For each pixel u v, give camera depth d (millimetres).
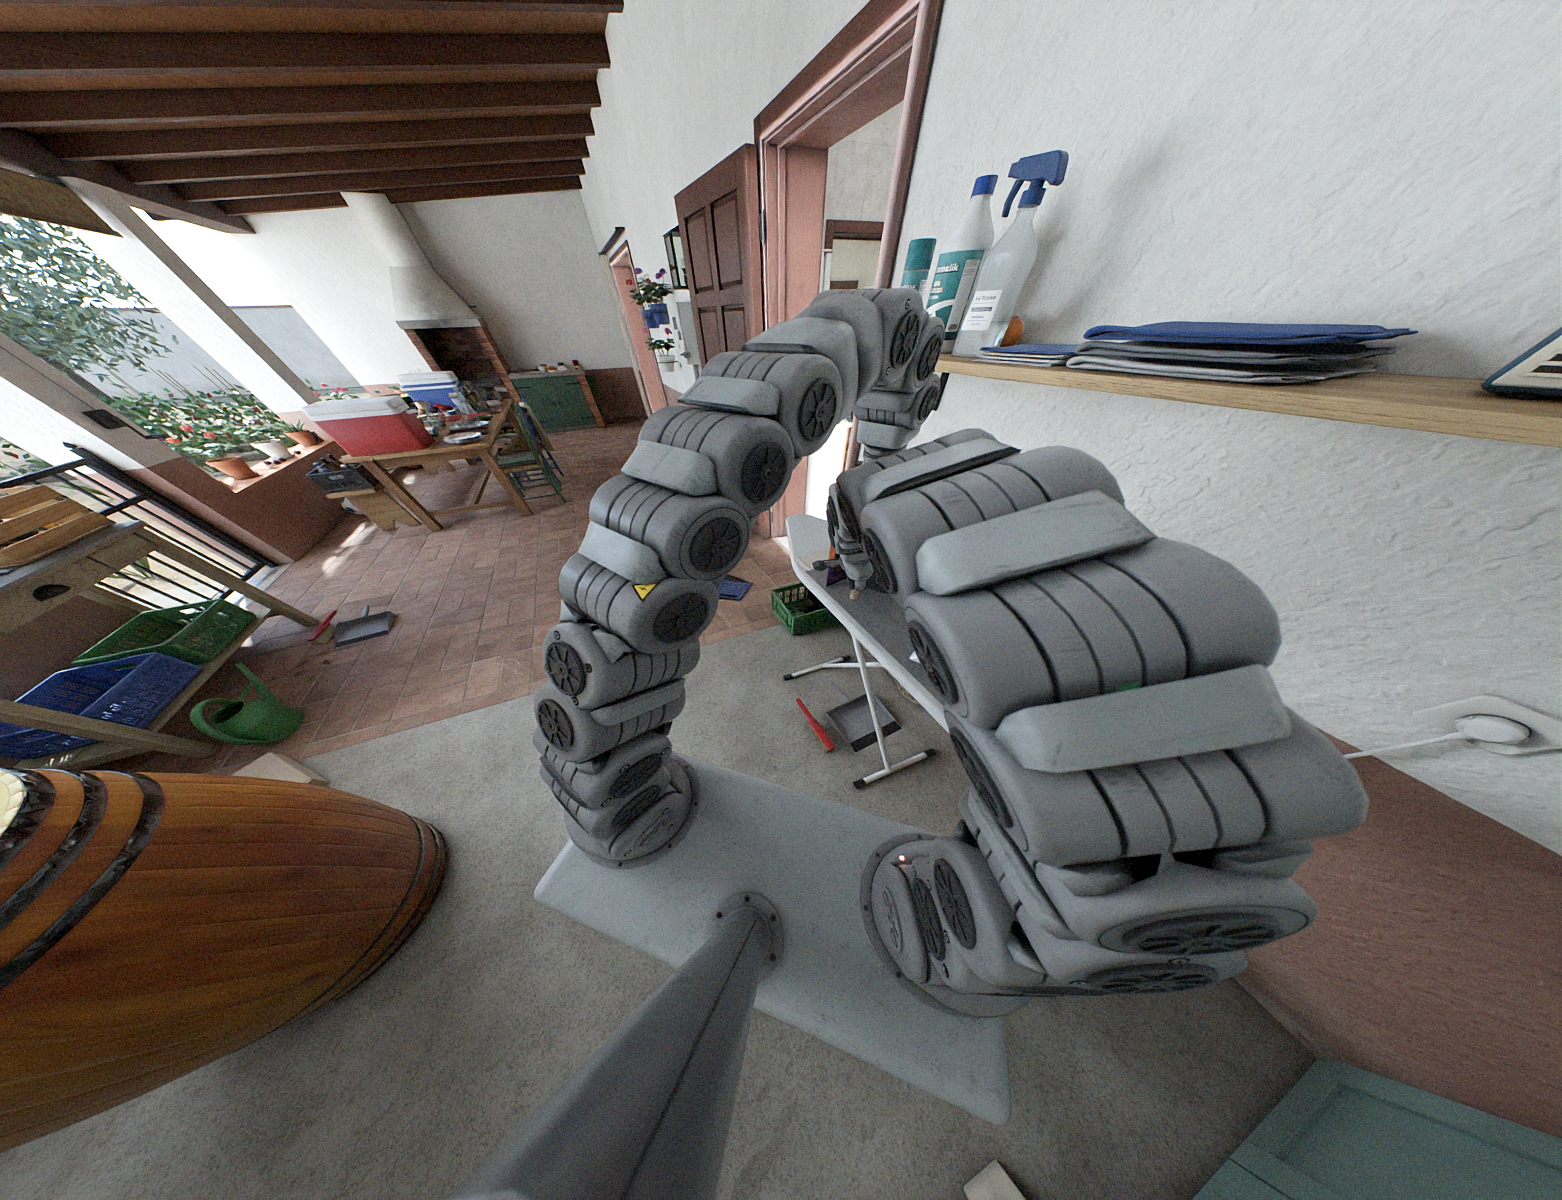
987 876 245
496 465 2761
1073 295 669
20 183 2035
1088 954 172
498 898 1049
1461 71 352
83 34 1591
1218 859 133
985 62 656
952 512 159
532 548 2687
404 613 2114
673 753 588
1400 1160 575
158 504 2081
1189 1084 767
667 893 441
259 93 2057
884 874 388
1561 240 342
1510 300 369
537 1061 815
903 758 1344
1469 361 396
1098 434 715
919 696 648
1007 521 147
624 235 3225
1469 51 346
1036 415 801
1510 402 307
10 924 465
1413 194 390
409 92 2210
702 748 1397
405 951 965
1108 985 185
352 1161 723
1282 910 132
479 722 1517
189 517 2204
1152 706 118
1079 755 124
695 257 1790
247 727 1379
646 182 2301
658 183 2142
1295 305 476
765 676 1668
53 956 485
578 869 463
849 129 1158
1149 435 649
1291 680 608
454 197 3759
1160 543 134
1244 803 117
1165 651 119
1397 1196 543
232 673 1779
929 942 304
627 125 2227
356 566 2552
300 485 2926
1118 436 689
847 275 6370
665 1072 94
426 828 1117
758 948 293
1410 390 356
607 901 437
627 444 4890
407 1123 756
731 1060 129
